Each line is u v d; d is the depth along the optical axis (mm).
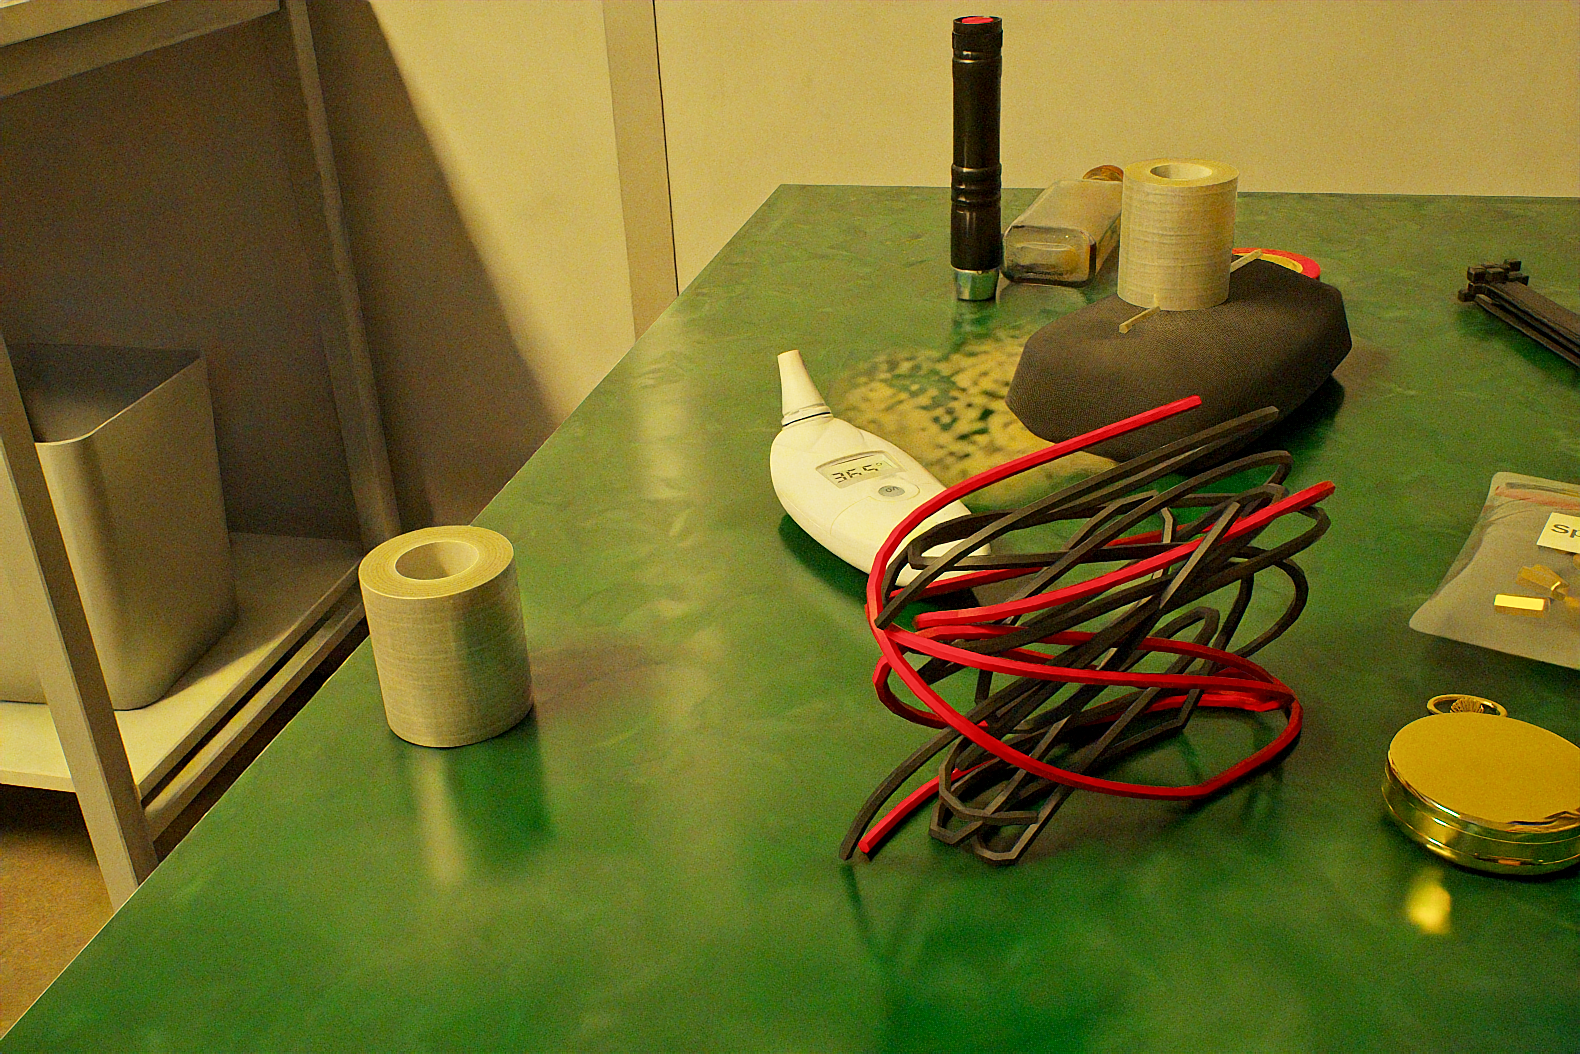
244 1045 335
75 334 1843
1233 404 557
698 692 451
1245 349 570
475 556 435
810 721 435
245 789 419
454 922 367
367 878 383
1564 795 364
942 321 723
